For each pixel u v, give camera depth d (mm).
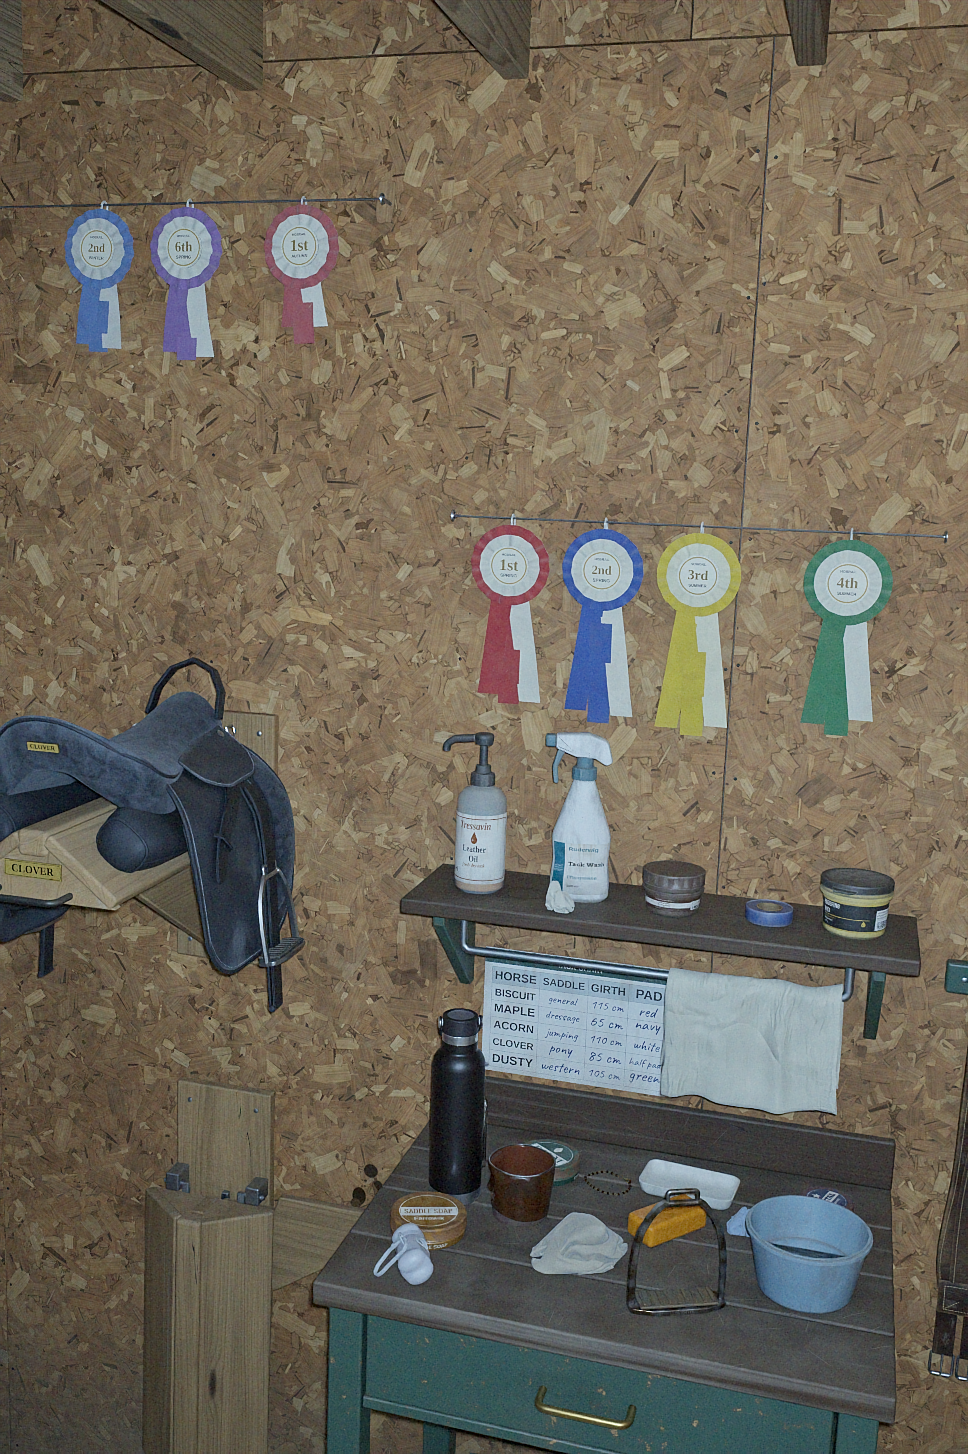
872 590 1818
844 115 1780
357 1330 1709
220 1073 2266
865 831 1915
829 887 1804
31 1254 2432
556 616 1989
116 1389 2427
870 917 1790
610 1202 1908
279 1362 2323
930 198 1767
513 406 1959
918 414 1812
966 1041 1922
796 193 1811
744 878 1973
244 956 1860
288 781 2149
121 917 2272
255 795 1909
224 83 2002
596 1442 1644
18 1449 2510
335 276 2001
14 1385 2489
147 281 2083
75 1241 2401
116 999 2300
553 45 1867
